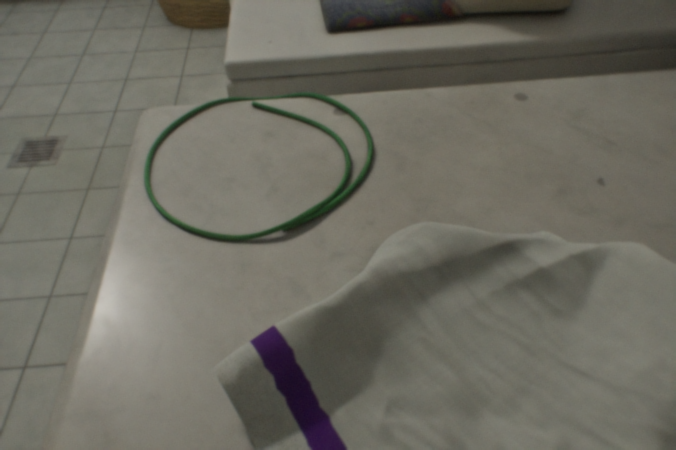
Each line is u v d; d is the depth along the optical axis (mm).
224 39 2394
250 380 316
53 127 2017
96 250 1610
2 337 1425
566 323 358
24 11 2634
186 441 323
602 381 324
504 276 367
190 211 450
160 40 2409
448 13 631
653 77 547
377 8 636
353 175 471
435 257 361
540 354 344
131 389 347
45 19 2574
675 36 609
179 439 324
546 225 424
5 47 2415
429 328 345
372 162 481
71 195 1771
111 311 387
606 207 434
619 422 308
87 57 2336
